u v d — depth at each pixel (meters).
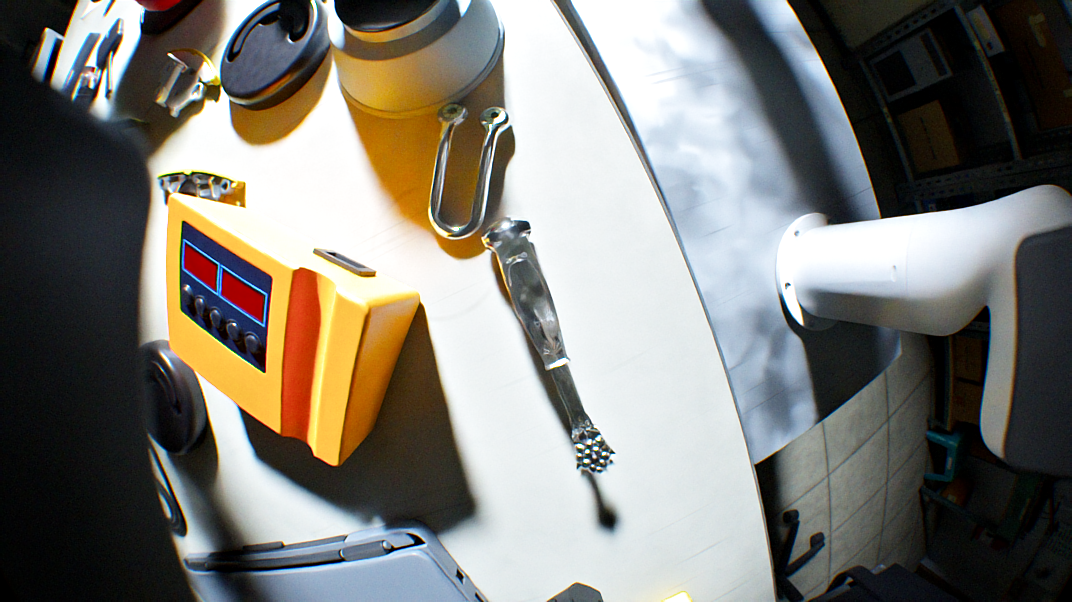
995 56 0.360
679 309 0.227
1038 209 0.061
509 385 0.223
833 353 0.342
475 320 0.221
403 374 0.220
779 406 0.340
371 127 0.215
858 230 0.245
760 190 0.332
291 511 0.219
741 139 0.330
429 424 0.222
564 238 0.222
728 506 0.234
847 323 0.342
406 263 0.218
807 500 1.044
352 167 0.215
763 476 1.026
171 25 0.194
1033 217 0.065
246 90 0.187
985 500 0.746
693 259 0.330
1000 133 0.555
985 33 0.314
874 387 1.044
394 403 0.220
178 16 0.192
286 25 0.187
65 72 0.175
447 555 0.217
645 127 0.325
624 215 0.223
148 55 0.196
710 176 0.329
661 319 0.226
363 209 0.216
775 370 0.338
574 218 0.222
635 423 0.227
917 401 1.068
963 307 0.132
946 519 1.083
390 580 0.192
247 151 0.210
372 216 0.217
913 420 1.070
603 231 0.223
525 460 0.225
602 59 0.323
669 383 0.228
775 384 0.339
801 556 0.973
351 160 0.215
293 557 0.197
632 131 0.335
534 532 0.227
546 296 0.195
